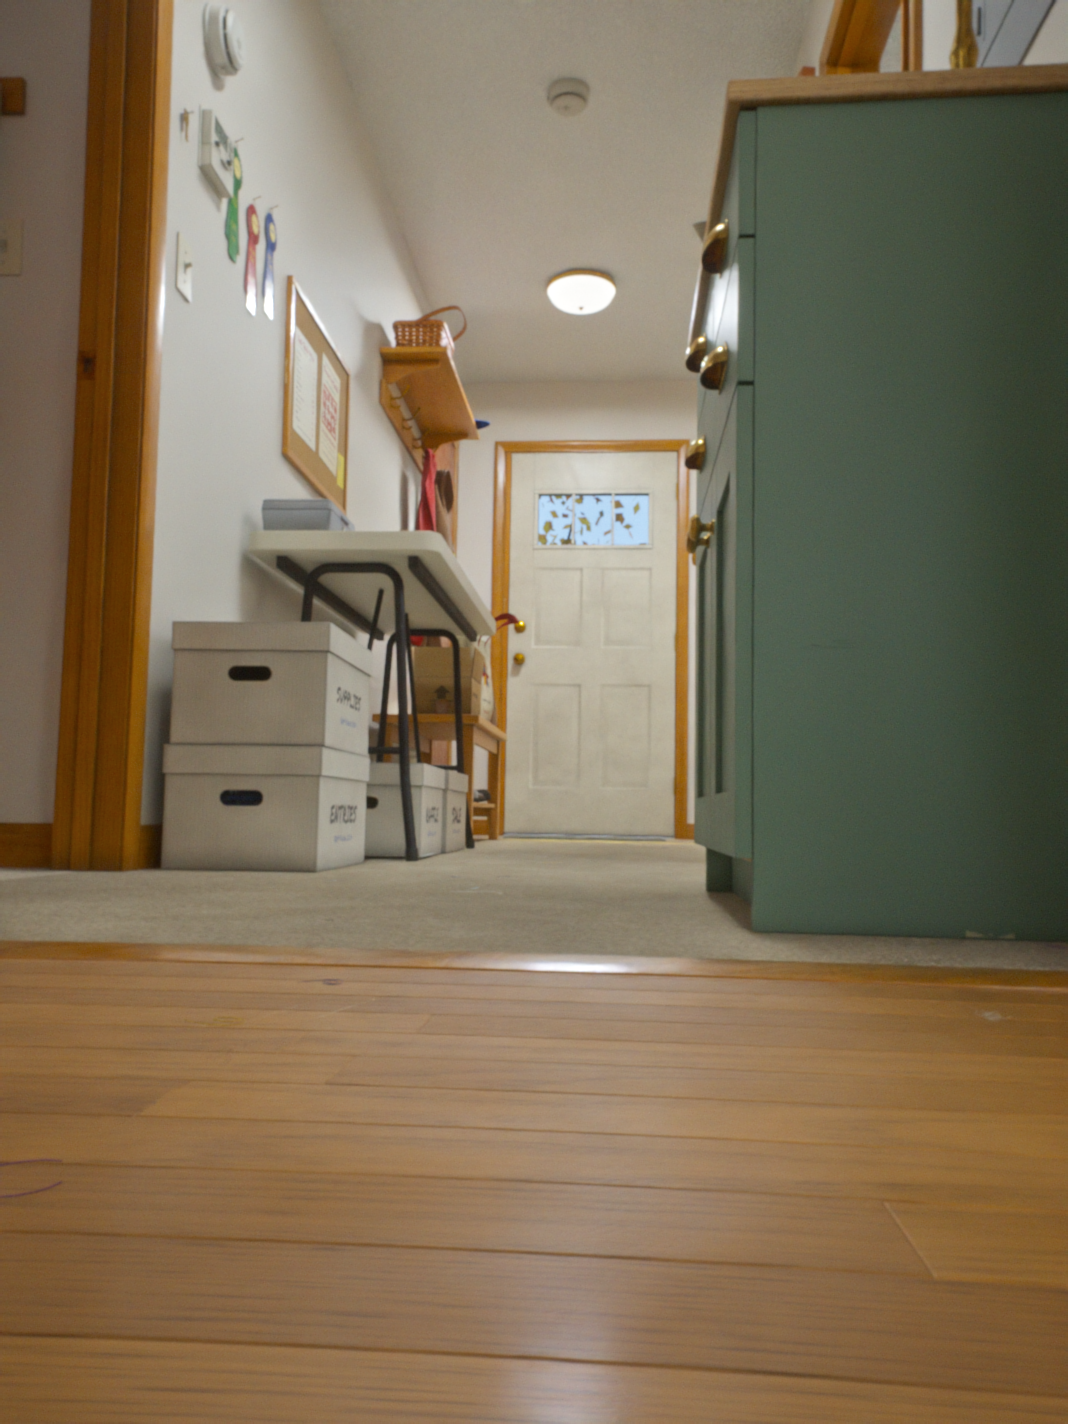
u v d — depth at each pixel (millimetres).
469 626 3561
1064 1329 264
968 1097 479
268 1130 408
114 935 1017
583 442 5992
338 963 838
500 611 5956
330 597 3077
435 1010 658
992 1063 549
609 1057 540
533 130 3859
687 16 3314
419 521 4570
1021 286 1179
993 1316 269
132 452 2082
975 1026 646
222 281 2510
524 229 4498
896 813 1142
